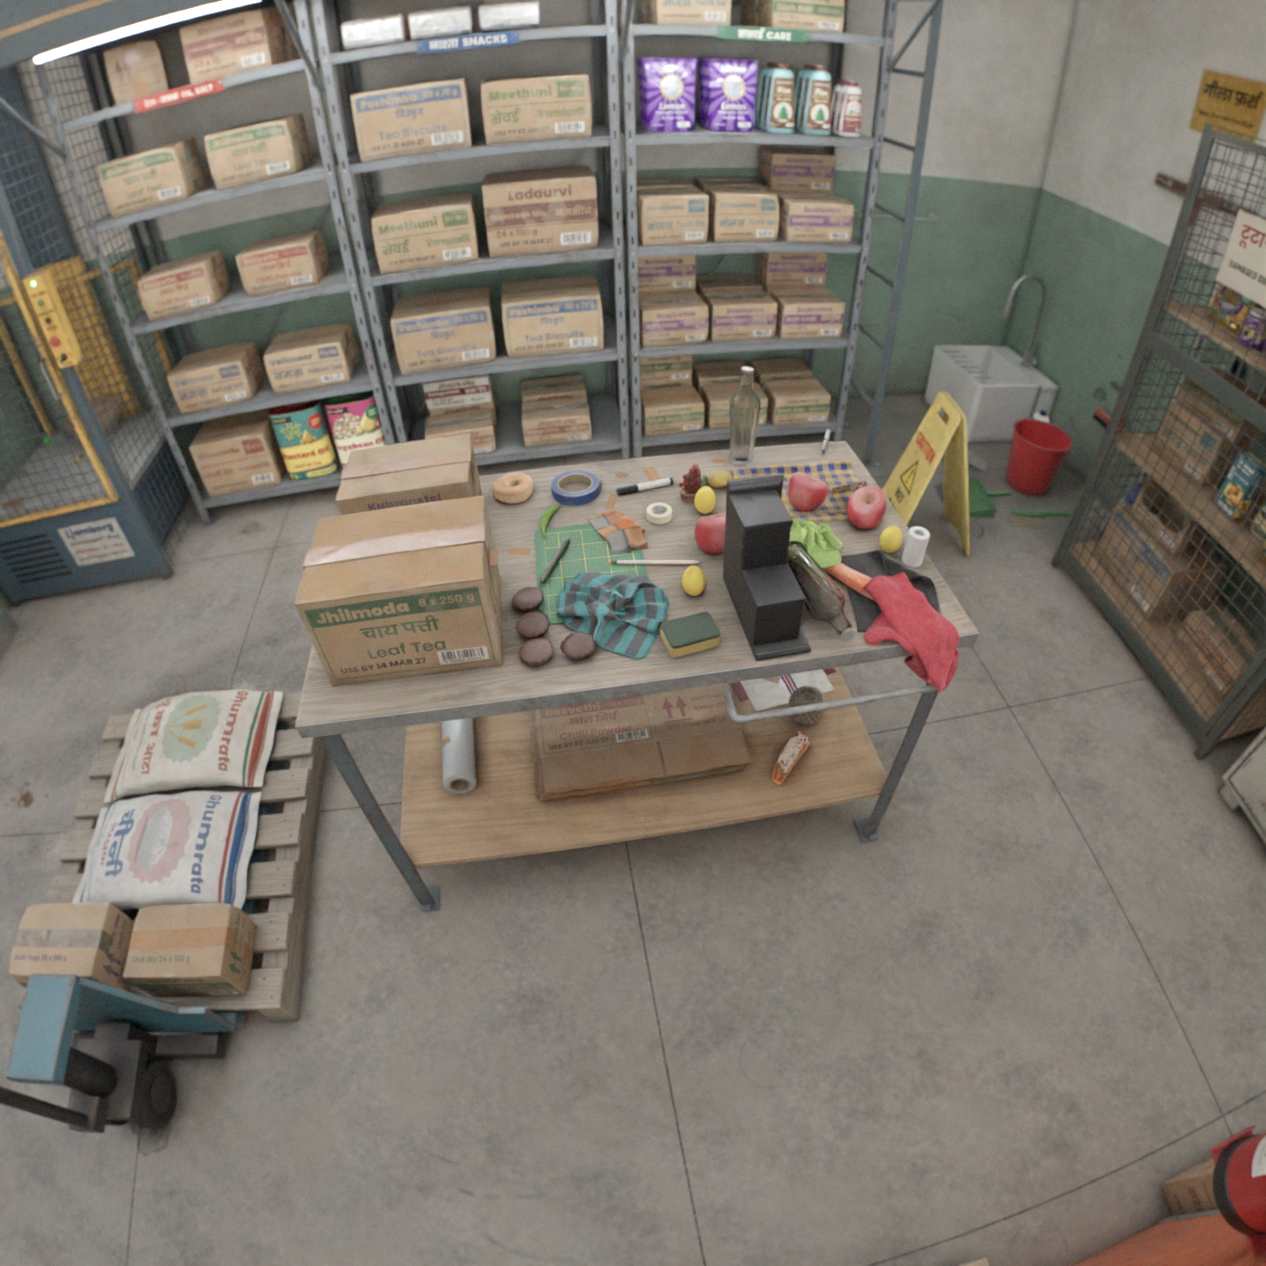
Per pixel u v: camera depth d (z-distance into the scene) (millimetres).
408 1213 1219
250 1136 1302
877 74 2558
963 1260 1123
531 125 2185
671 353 2872
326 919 1710
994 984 1563
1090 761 2024
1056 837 1845
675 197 2445
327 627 1135
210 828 1668
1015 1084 1383
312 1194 1227
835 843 1873
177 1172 1218
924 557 1475
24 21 1235
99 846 1600
